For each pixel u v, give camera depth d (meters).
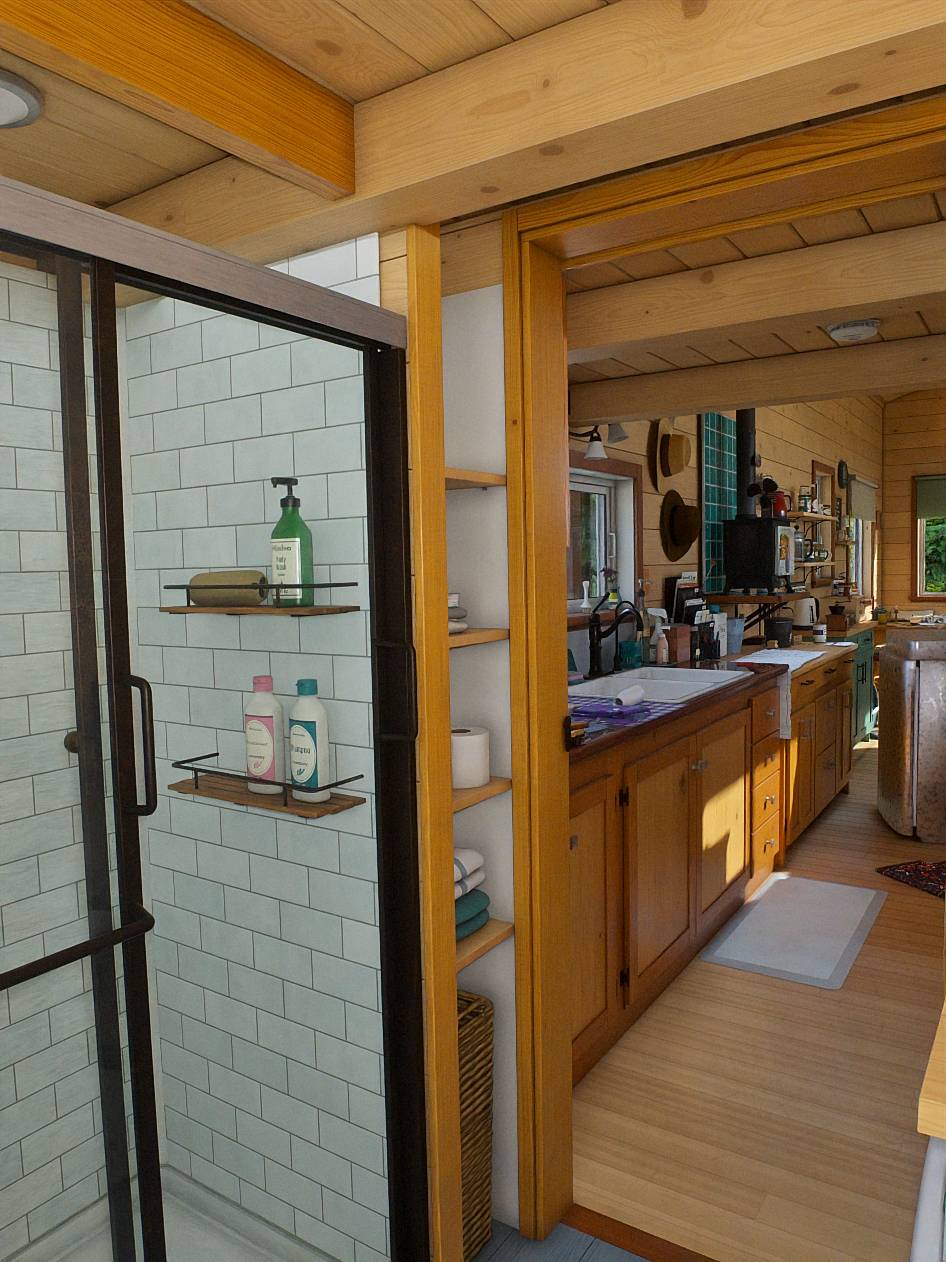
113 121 1.284
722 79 0.966
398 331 1.358
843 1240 1.724
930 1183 0.967
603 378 3.204
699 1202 1.849
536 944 1.707
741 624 4.633
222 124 1.060
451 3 1.031
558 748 1.747
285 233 1.381
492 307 1.667
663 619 4.253
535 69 1.092
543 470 1.674
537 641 1.668
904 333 2.608
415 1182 1.463
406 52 1.131
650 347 2.174
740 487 4.723
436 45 1.117
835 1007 2.658
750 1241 1.732
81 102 1.227
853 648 4.957
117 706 0.977
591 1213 1.822
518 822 1.700
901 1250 1.690
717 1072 2.335
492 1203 1.812
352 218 1.329
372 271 1.395
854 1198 1.841
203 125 1.052
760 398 2.916
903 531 9.311
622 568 3.977
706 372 3.010
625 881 2.498
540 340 1.655
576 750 2.137
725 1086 2.270
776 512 4.721
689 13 0.980
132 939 0.997
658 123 1.053
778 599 4.464
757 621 5.124
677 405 3.075
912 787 4.190
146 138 1.340
